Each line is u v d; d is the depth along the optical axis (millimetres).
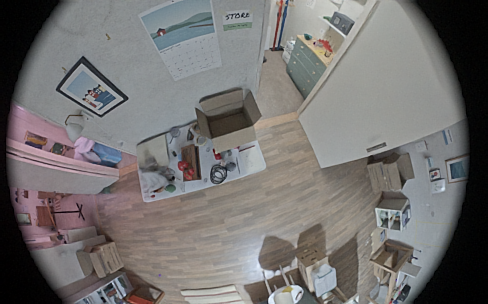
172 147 1117
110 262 1092
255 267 1409
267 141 1880
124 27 249
